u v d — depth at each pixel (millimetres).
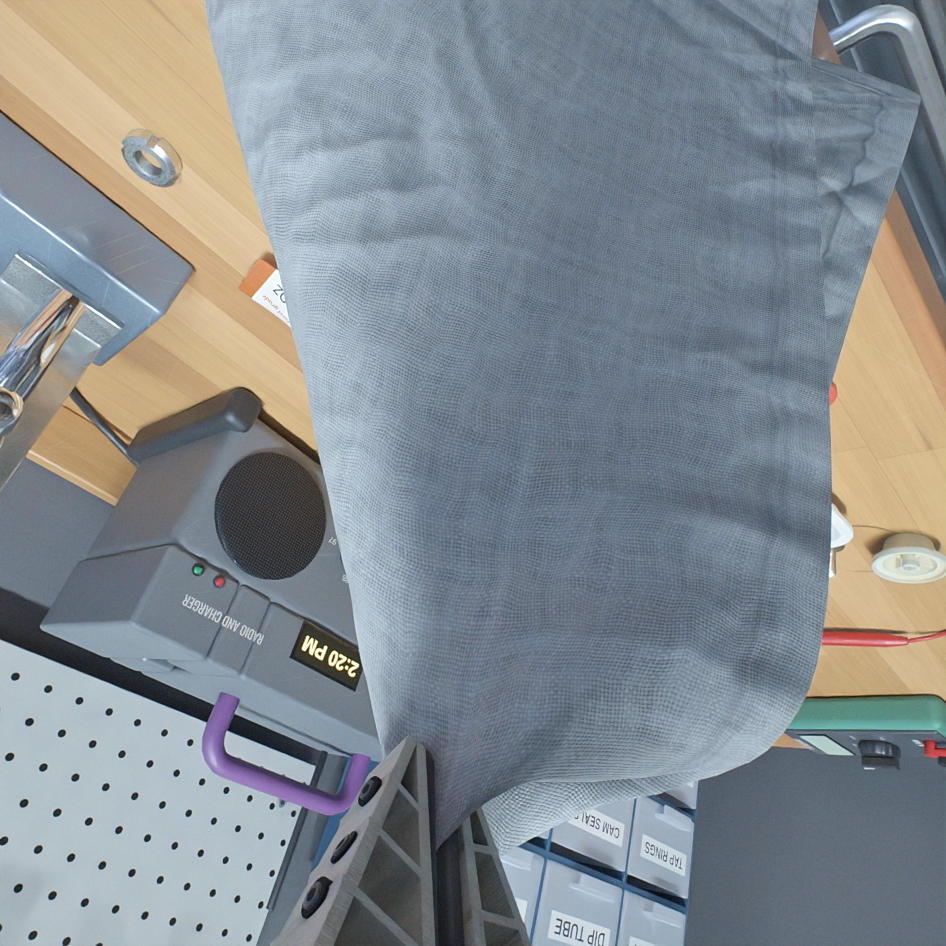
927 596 489
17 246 363
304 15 140
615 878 755
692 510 104
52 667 551
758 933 876
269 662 479
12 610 560
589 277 129
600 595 95
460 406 113
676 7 183
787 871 891
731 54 181
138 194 366
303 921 64
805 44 196
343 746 602
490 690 91
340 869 68
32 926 512
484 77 142
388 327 117
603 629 92
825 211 178
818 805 908
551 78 150
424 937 66
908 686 622
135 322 392
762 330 129
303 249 125
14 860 511
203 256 392
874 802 868
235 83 146
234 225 366
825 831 887
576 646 91
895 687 631
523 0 157
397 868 73
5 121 341
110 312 391
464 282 123
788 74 185
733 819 968
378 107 132
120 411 579
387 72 135
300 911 68
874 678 627
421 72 137
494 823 97
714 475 109
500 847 95
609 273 130
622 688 89
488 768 84
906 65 306
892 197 291
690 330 126
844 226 176
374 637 104
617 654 91
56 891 526
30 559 575
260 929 628
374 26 139
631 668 90
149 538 468
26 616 566
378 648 103
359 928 64
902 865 817
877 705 647
